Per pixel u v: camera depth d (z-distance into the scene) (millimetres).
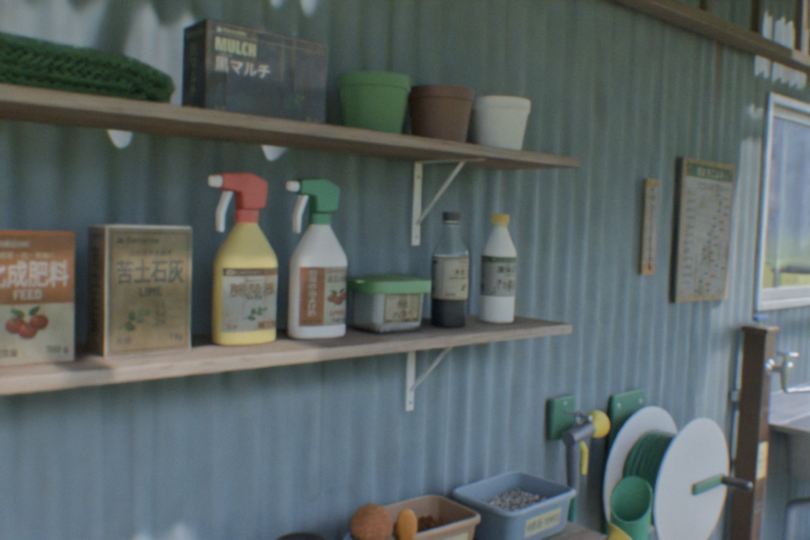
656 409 1991
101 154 1110
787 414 2590
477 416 1684
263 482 1347
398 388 1515
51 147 1066
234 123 1014
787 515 2691
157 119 961
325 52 1178
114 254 990
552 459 1862
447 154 1321
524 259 1748
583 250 1875
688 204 2156
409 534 1234
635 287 2048
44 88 866
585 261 1887
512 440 1772
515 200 1701
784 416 2560
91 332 1020
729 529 2519
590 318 1926
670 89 2099
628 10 1957
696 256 2205
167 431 1217
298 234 1358
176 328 1057
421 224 1533
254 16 1260
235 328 1121
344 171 1401
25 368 909
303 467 1392
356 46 1392
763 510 2526
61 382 892
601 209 1911
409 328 1325
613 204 1951
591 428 1807
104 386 1139
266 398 1339
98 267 1000
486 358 1678
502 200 1696
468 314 1630
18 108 892
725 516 2475
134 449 1176
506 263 1483
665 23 2048
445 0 1546
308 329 1206
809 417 2614
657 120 2062
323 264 1212
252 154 1274
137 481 1181
